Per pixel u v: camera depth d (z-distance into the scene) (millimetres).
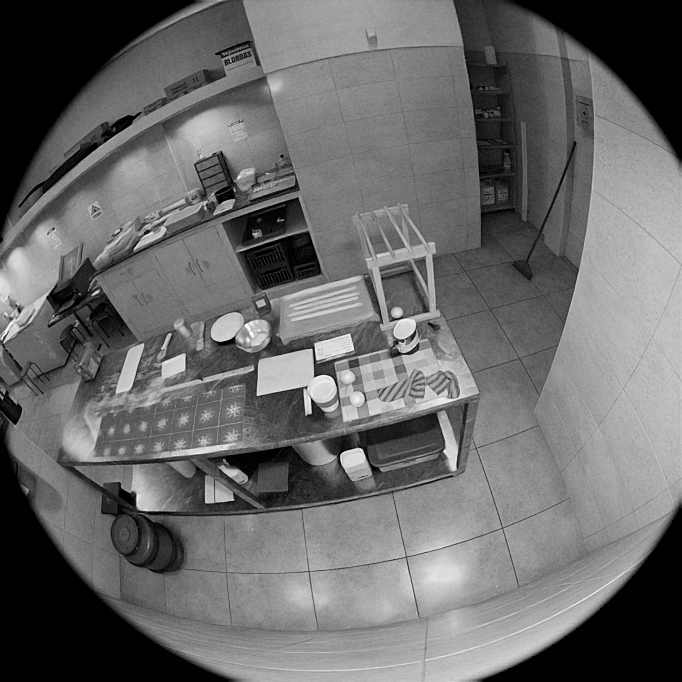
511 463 1655
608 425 1033
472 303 2586
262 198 2458
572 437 1360
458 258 3026
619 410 950
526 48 1781
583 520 1214
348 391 1182
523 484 1546
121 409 1334
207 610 1268
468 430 1242
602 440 1081
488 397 1991
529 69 1962
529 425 1783
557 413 1509
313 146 2241
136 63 1750
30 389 3225
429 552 1420
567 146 1990
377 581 1356
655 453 708
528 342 2204
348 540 1554
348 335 1371
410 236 2917
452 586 1251
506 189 3346
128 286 2726
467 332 2394
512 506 1478
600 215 850
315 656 519
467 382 1104
